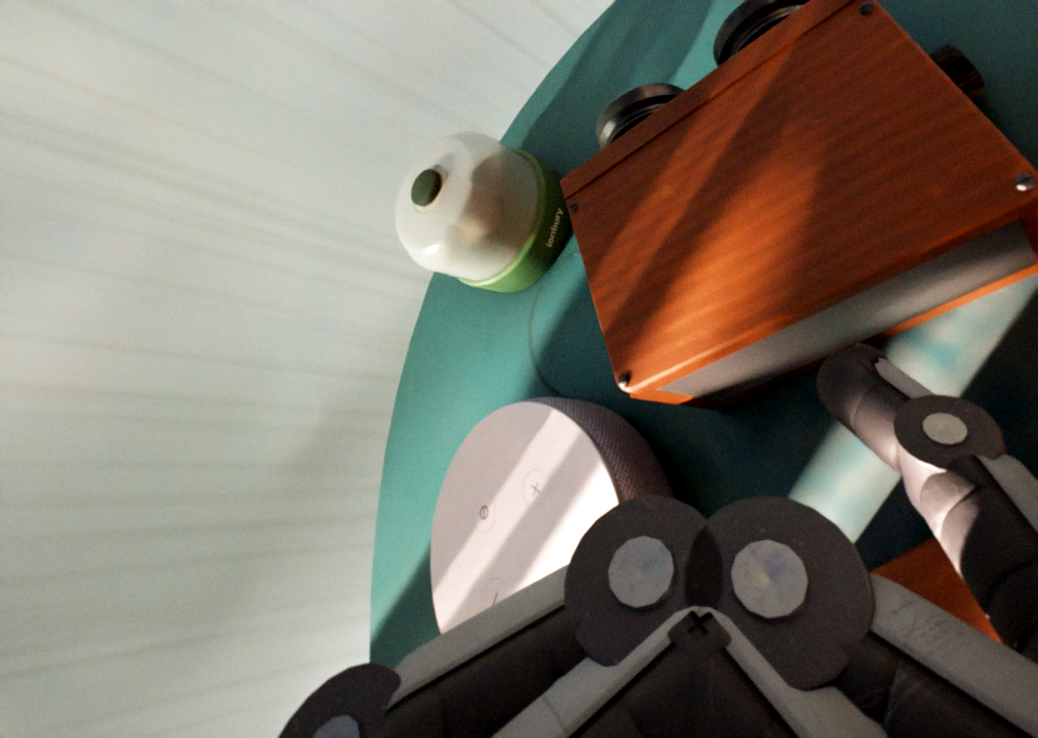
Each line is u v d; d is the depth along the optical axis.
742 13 0.210
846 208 0.151
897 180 0.146
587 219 0.208
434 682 0.058
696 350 0.164
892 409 0.108
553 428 0.211
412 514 0.299
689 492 0.214
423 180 0.281
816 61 0.173
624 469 0.195
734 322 0.159
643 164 0.201
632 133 0.208
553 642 0.057
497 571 0.204
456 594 0.212
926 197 0.140
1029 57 0.195
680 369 0.166
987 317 0.177
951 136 0.142
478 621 0.063
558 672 0.055
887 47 0.160
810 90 0.170
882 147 0.151
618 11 0.340
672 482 0.219
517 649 0.058
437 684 0.057
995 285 0.173
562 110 0.340
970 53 0.207
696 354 0.163
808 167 0.162
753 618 0.053
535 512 0.203
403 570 0.289
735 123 0.183
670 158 0.194
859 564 0.054
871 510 0.177
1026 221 0.138
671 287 0.176
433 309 0.349
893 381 0.113
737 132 0.181
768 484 0.198
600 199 0.208
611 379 0.253
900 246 0.140
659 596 0.057
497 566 0.205
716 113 0.189
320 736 0.057
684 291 0.173
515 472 0.215
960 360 0.177
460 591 0.211
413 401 0.331
